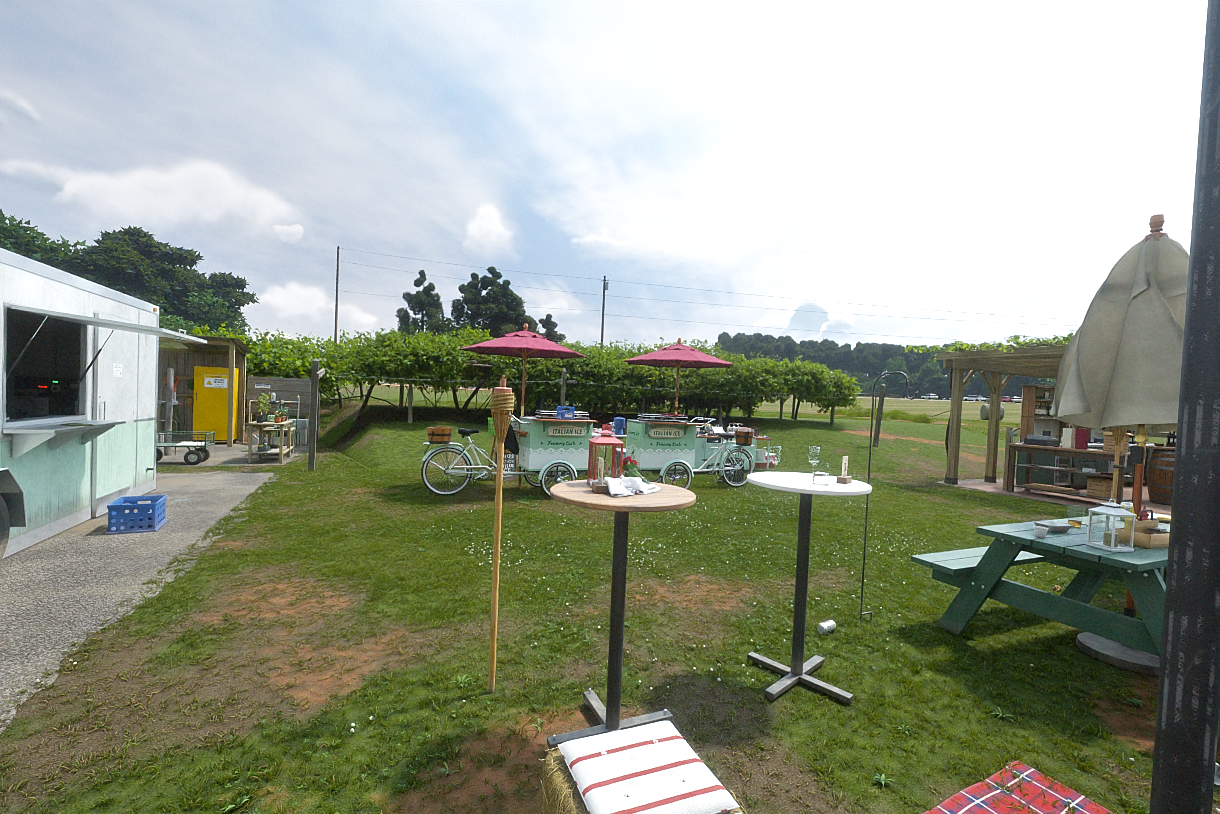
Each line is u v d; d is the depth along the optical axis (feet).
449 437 23.271
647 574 14.071
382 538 16.263
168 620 10.226
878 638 10.791
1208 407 1.646
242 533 16.311
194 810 5.741
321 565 13.723
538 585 12.840
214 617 10.441
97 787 5.943
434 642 9.800
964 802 6.327
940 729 7.658
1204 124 1.679
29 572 12.358
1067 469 30.302
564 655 9.521
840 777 6.687
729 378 48.543
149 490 21.687
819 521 21.541
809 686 8.819
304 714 7.494
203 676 8.345
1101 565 9.070
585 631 10.531
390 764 6.572
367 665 8.888
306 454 35.202
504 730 7.331
